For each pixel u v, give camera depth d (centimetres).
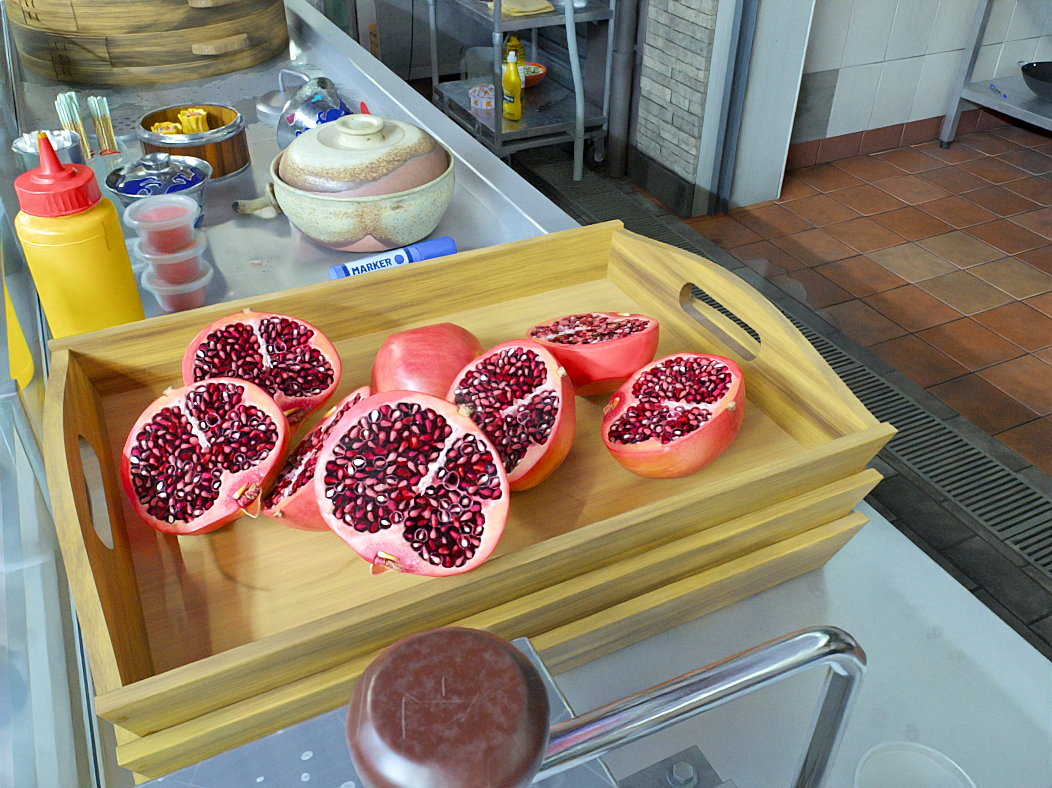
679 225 300.6
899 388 226.7
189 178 98.6
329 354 60.5
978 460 205.7
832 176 334.8
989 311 257.1
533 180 330.0
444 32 377.0
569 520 54.1
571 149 354.6
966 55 337.7
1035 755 50.9
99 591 43.5
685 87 286.5
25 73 149.5
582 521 54.0
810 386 59.2
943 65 344.6
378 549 44.5
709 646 56.9
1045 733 52.1
